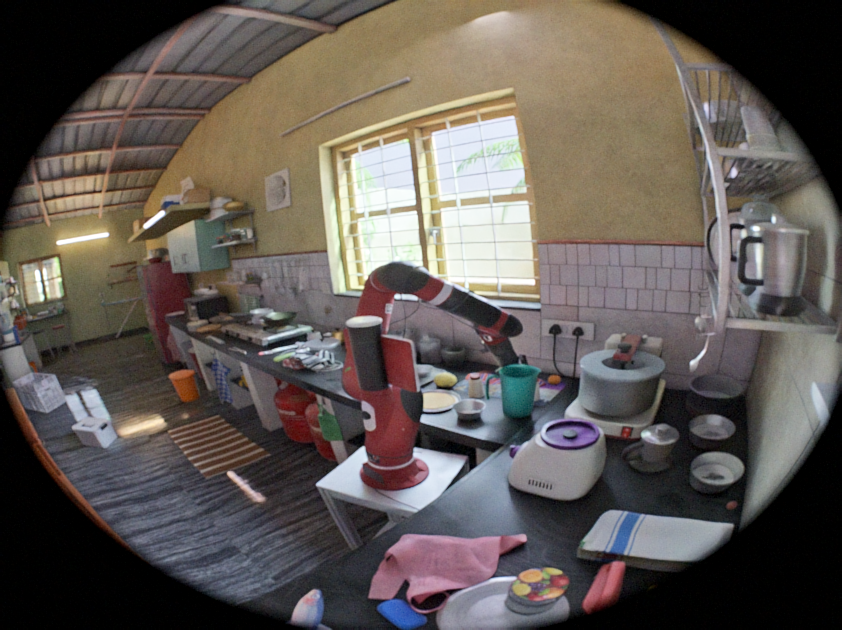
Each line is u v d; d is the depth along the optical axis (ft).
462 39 4.218
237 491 5.417
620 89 3.285
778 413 1.787
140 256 20.178
